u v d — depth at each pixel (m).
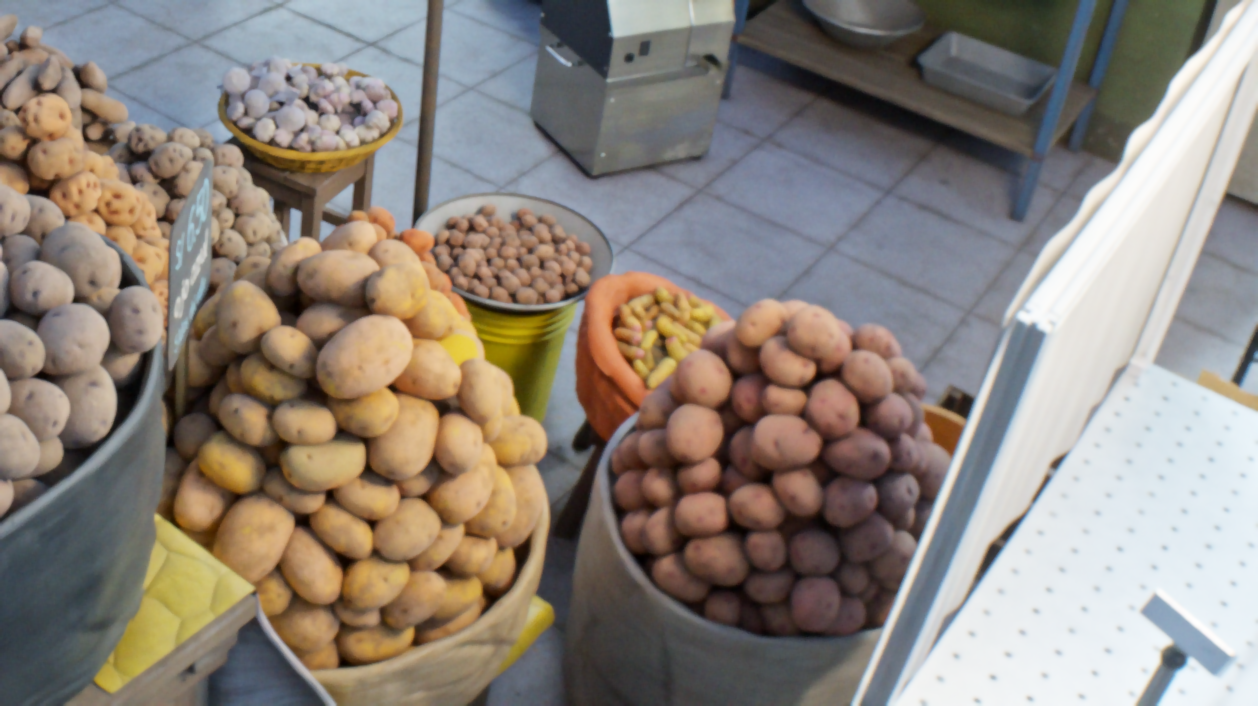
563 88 4.165
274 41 4.829
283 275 1.921
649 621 2.206
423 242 2.556
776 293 3.641
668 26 3.907
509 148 4.253
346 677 1.822
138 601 1.571
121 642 1.573
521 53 4.762
